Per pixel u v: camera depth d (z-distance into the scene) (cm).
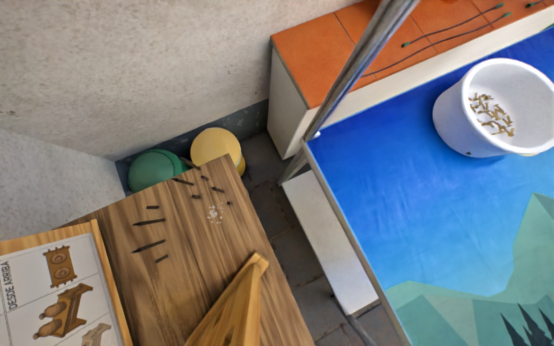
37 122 55.3
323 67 60.8
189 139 104.6
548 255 39.4
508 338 36.3
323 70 60.6
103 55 46.5
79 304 38.8
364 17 65.1
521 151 35.0
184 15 46.1
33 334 32.7
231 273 46.4
